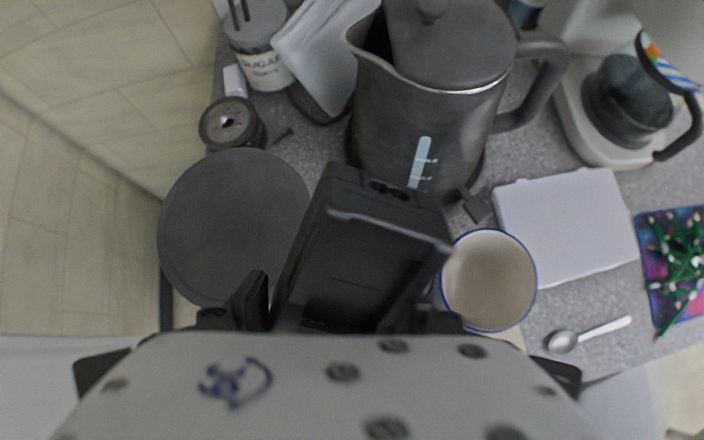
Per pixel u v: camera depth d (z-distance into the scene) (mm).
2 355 576
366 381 61
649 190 410
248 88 496
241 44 392
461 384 60
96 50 547
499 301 357
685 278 351
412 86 238
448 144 291
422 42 231
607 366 353
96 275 898
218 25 557
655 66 285
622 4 325
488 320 336
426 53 229
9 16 406
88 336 820
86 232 875
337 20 403
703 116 264
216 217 277
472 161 345
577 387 79
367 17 256
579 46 412
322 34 396
